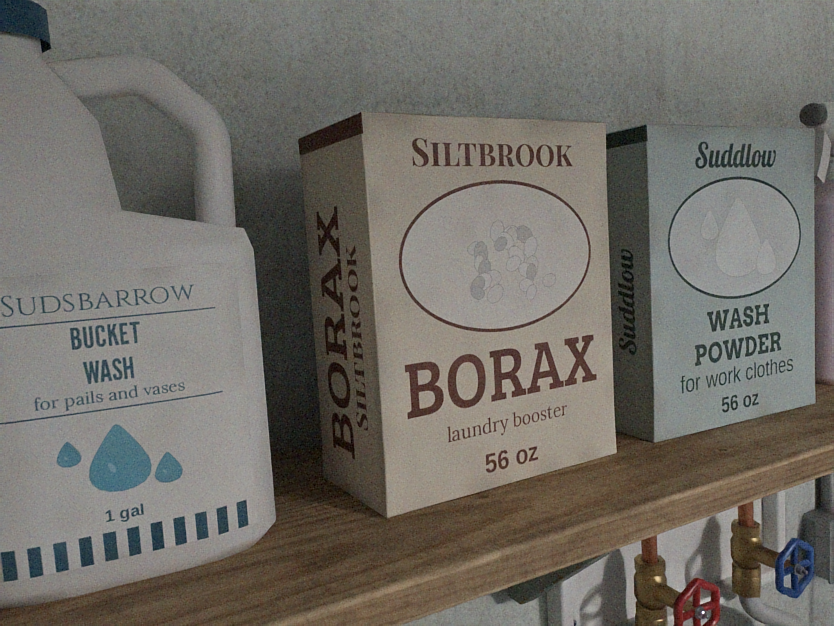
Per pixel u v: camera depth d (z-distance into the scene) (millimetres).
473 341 437
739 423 564
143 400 340
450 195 423
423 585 341
